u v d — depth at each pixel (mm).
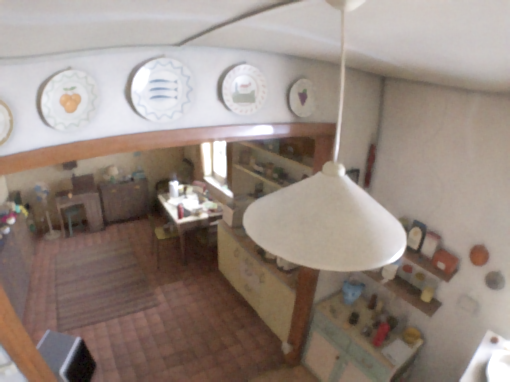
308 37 781
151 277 3723
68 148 908
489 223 1195
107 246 4364
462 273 1381
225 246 3453
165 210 4617
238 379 2317
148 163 5348
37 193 4324
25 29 449
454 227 1421
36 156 845
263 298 2836
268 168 2845
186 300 3345
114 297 3257
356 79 1550
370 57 985
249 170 3083
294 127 1416
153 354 2521
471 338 1314
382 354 1609
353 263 364
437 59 684
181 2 450
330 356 2032
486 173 1176
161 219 5393
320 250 379
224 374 2367
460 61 622
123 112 988
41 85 776
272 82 1273
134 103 976
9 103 732
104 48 846
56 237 4459
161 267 3956
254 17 552
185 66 1021
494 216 1163
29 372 1071
